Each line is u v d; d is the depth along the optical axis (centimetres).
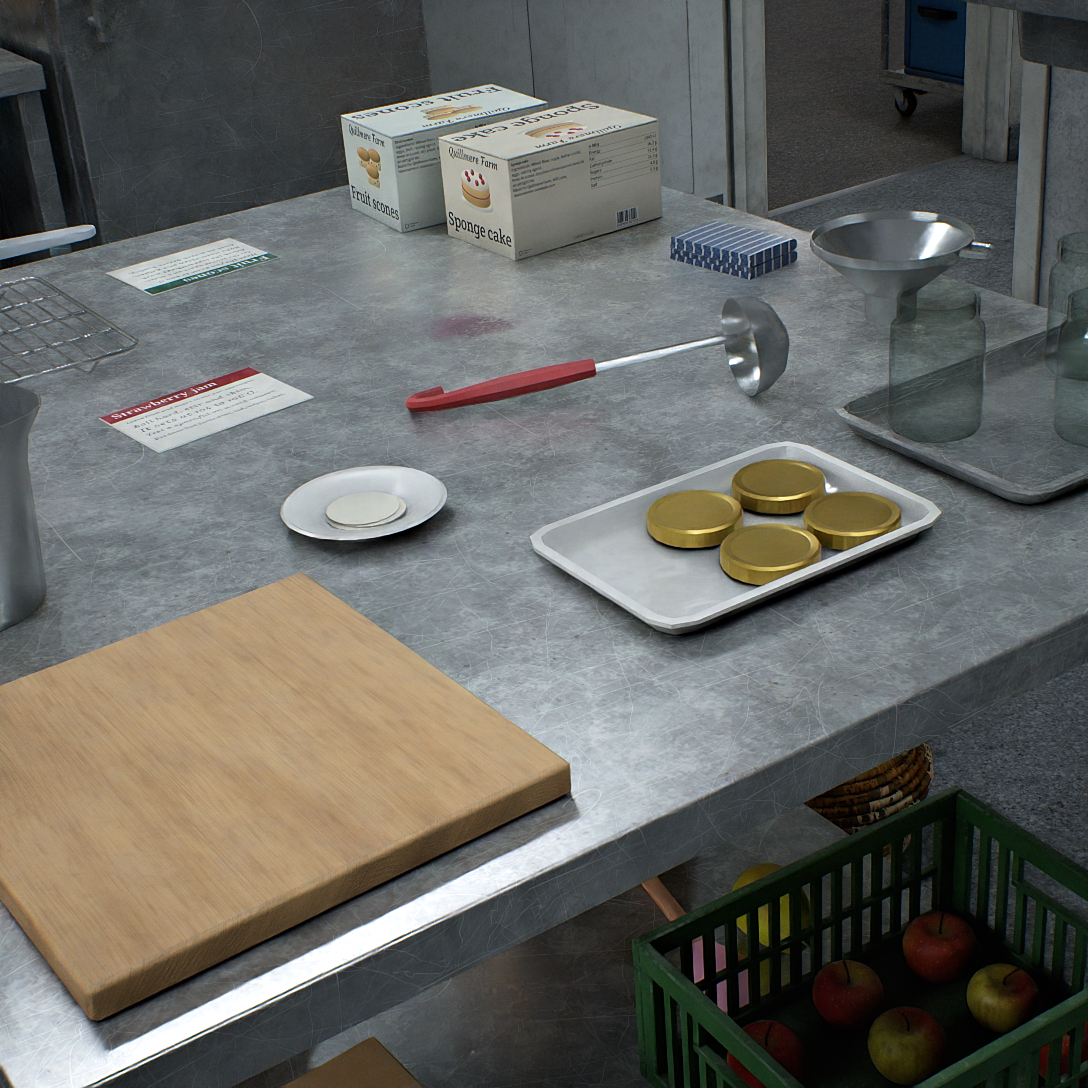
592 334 158.0
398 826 91.2
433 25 369.5
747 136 431.2
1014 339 144.3
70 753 99.6
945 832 180.6
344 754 97.5
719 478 127.6
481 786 93.8
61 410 151.4
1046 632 107.9
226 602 114.0
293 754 97.8
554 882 91.2
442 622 114.1
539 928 91.8
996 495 124.2
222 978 85.1
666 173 415.8
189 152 296.9
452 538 124.6
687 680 105.7
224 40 293.5
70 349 164.6
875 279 150.0
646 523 124.1
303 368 155.9
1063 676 268.1
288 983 84.4
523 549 122.3
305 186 311.1
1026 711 260.5
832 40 666.3
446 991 183.6
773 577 114.0
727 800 96.6
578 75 393.1
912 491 125.7
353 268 179.6
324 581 120.3
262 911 86.3
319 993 84.9
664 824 94.4
